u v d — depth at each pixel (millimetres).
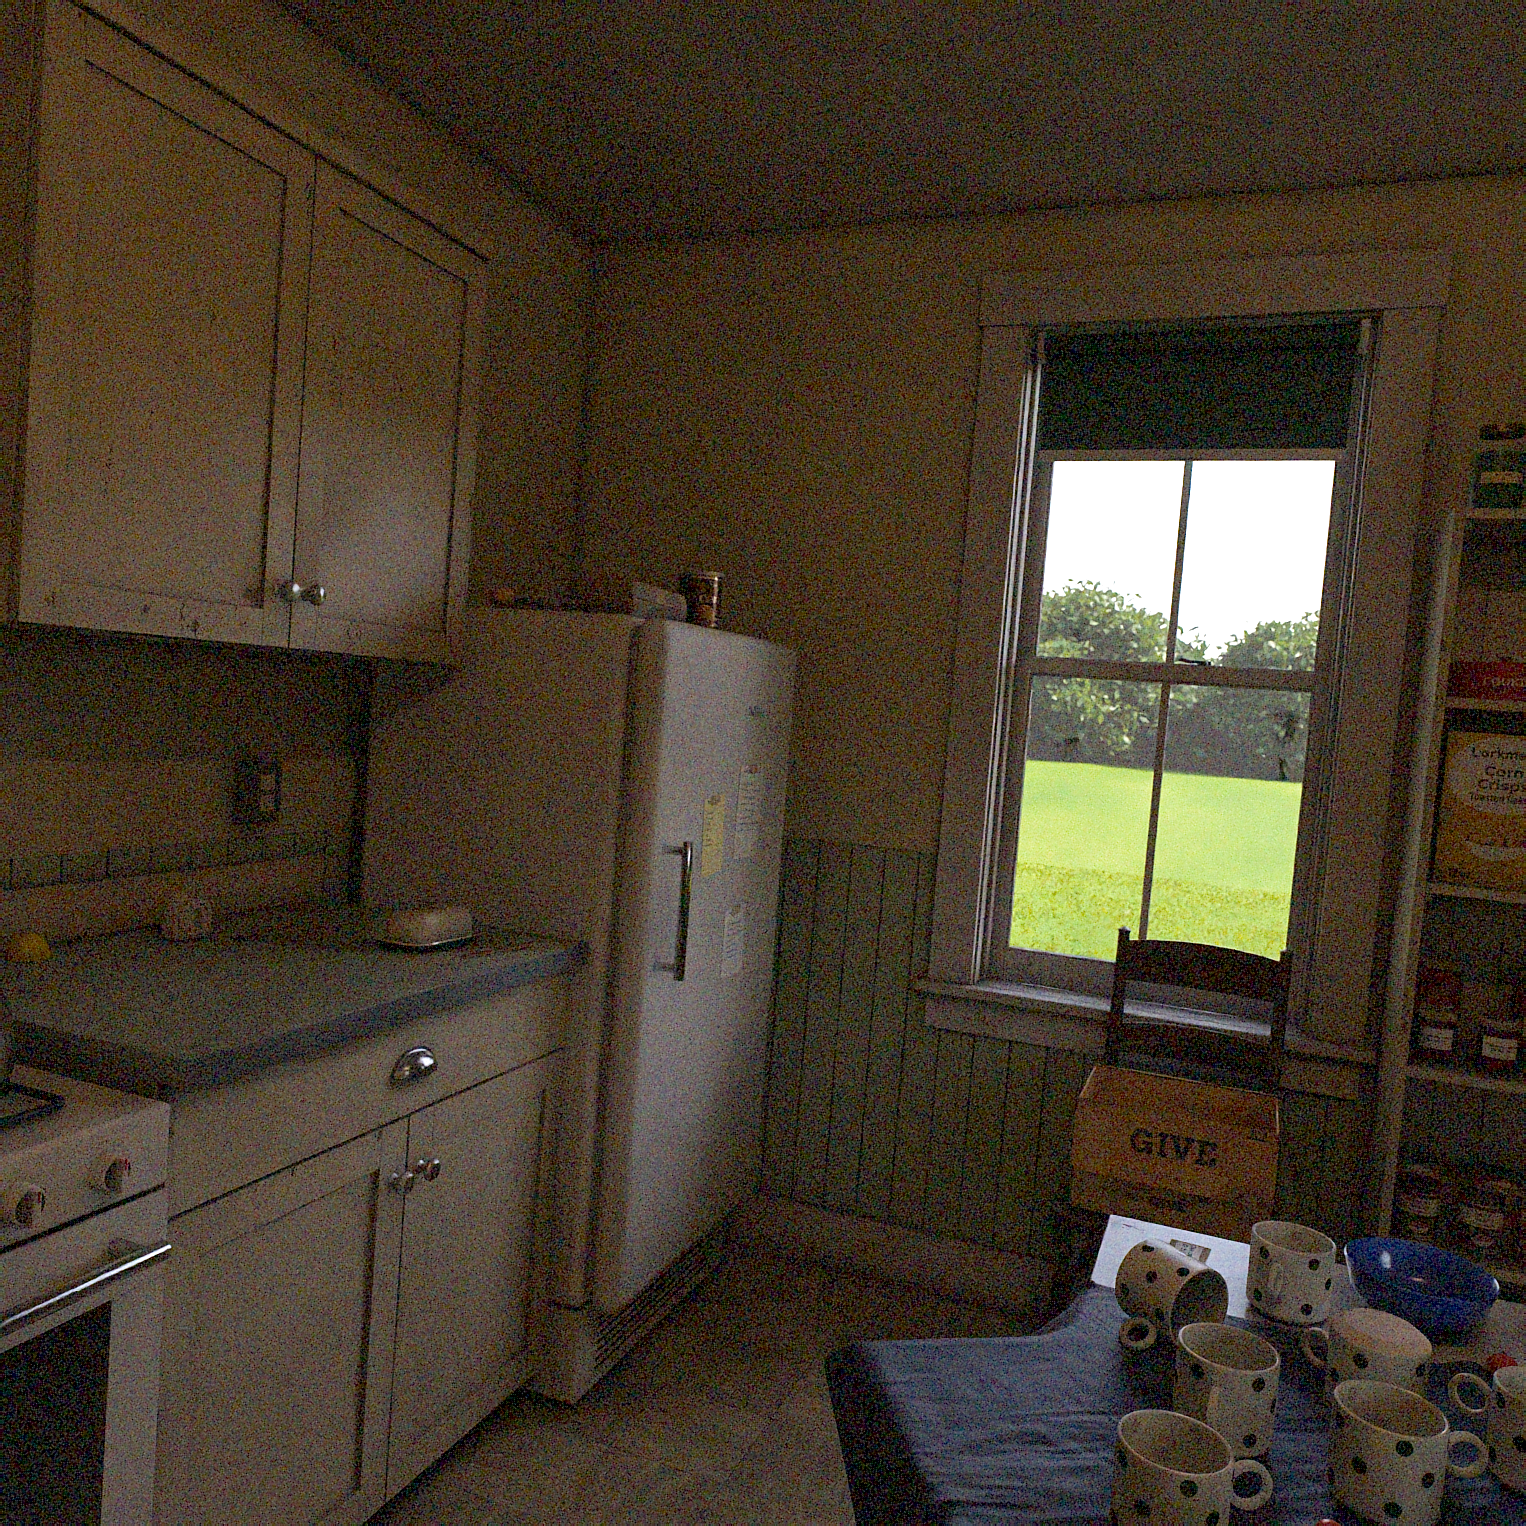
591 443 3262
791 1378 2518
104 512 1606
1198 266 2664
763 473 3079
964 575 2873
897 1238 2970
